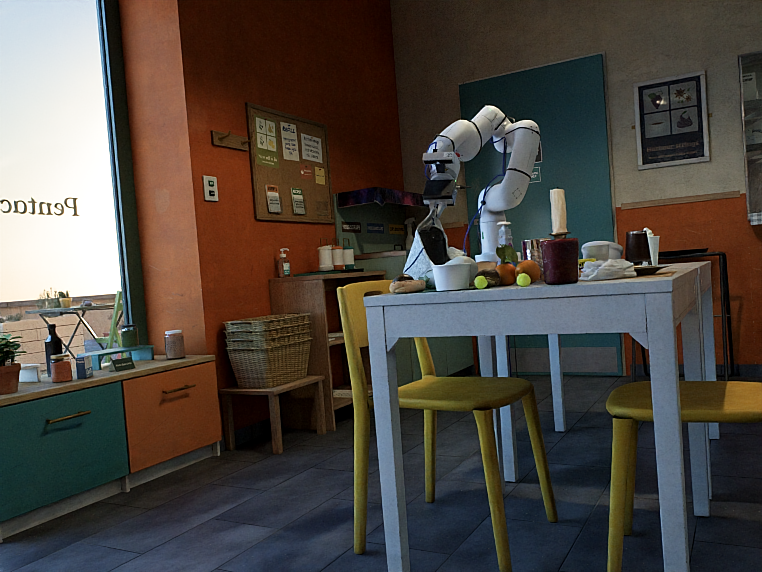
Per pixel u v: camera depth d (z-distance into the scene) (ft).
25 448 7.484
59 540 7.199
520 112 14.999
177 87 10.301
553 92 14.618
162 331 10.801
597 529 6.405
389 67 16.364
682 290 5.039
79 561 6.588
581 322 4.510
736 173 13.175
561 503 7.159
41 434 7.661
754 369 13.223
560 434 9.984
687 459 8.332
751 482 7.355
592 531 6.367
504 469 7.970
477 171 15.579
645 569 5.522
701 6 13.282
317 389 11.093
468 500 7.468
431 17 16.075
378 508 7.433
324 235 13.438
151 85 10.566
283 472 9.108
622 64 14.063
